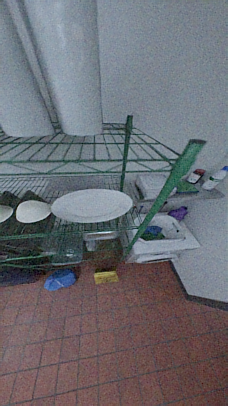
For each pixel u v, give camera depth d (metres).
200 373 0.937
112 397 0.848
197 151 0.176
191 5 0.309
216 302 0.907
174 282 1.414
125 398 0.847
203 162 0.784
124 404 0.830
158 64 0.391
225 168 0.668
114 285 1.369
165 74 0.413
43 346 1.014
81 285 1.358
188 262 1.204
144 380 0.905
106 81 0.412
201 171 0.768
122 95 0.448
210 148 0.696
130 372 0.930
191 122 0.559
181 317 1.181
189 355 1.004
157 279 1.431
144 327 1.120
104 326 1.116
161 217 1.016
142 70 0.399
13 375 0.902
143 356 0.991
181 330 1.113
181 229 0.895
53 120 0.493
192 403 0.841
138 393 0.863
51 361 0.956
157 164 0.756
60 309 1.196
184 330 1.113
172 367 0.955
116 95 0.447
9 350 0.991
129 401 0.839
